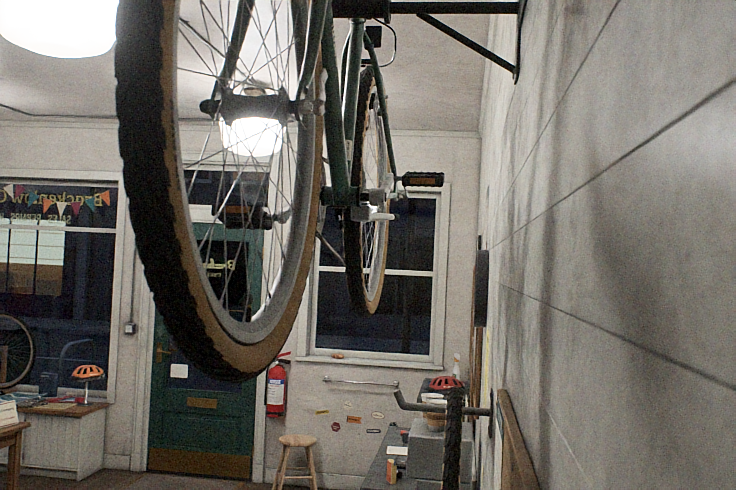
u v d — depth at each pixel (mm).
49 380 6279
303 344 5928
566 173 681
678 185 317
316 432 5908
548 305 790
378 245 2026
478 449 2997
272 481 5930
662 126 347
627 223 414
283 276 1036
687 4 315
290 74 4286
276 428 5954
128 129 565
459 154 5820
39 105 5594
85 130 6259
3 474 5835
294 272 1058
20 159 6332
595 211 518
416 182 1599
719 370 257
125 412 6133
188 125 6104
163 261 613
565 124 703
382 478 3193
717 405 257
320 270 6087
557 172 750
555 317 713
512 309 1333
